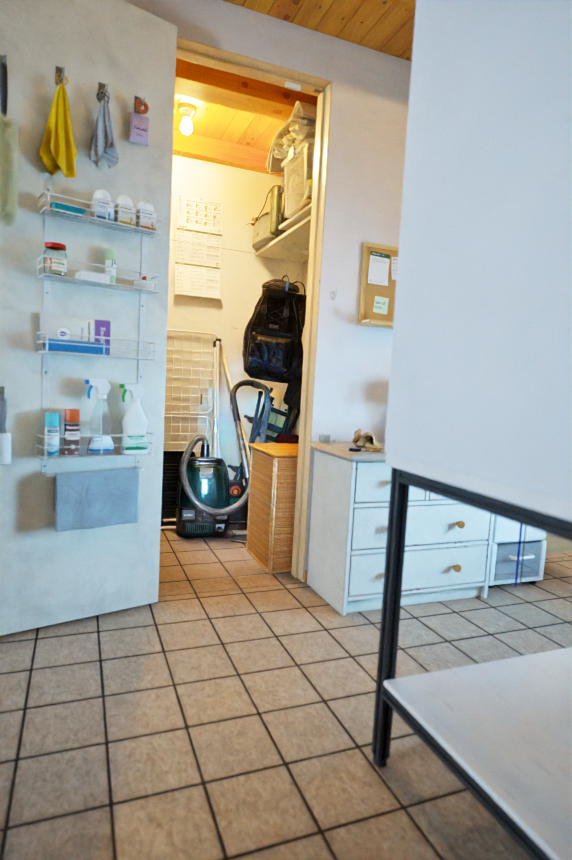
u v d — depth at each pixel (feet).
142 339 6.570
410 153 3.858
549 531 2.721
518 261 2.880
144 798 3.811
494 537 8.139
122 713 4.752
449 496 3.462
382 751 4.229
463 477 3.291
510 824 2.962
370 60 7.657
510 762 3.309
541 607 7.645
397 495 4.034
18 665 5.434
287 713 4.878
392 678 4.191
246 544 9.474
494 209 3.056
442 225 3.498
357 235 7.865
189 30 6.723
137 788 3.898
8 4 5.389
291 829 3.611
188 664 5.624
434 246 3.574
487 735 3.559
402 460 3.918
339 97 7.543
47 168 5.665
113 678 5.292
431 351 3.584
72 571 6.362
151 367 6.688
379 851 3.475
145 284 6.255
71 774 4.000
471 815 3.812
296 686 5.321
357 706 5.041
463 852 3.501
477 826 3.718
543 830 2.803
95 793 3.831
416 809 3.840
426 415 3.623
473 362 3.197
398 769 4.234
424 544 7.411
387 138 7.882
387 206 7.997
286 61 7.214
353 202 7.787
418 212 3.752
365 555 7.035
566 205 2.599
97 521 6.220
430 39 3.657
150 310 6.604
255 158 11.104
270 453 8.321
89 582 6.499
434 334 3.557
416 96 3.800
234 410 10.920
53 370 6.002
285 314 10.172
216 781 4.011
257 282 11.665
